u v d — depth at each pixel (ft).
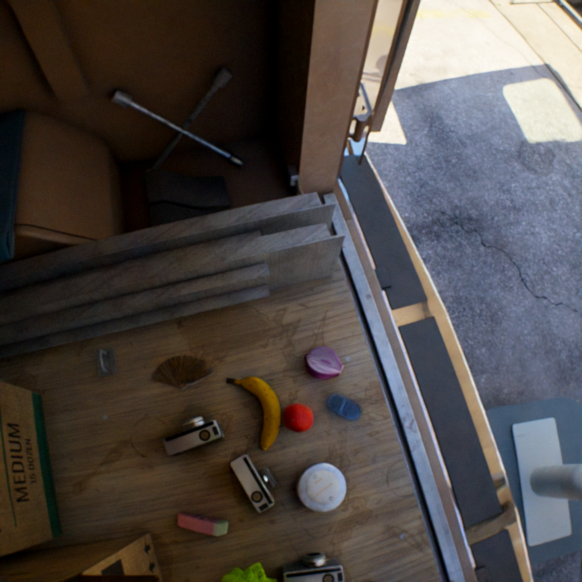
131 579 1.310
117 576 1.344
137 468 2.625
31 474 2.303
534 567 3.792
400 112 6.335
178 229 2.616
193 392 2.851
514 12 7.959
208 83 3.080
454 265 5.270
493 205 5.683
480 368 4.732
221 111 3.393
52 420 2.717
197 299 2.951
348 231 3.406
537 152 6.167
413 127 6.214
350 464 2.689
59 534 2.363
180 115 3.304
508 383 4.662
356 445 2.741
